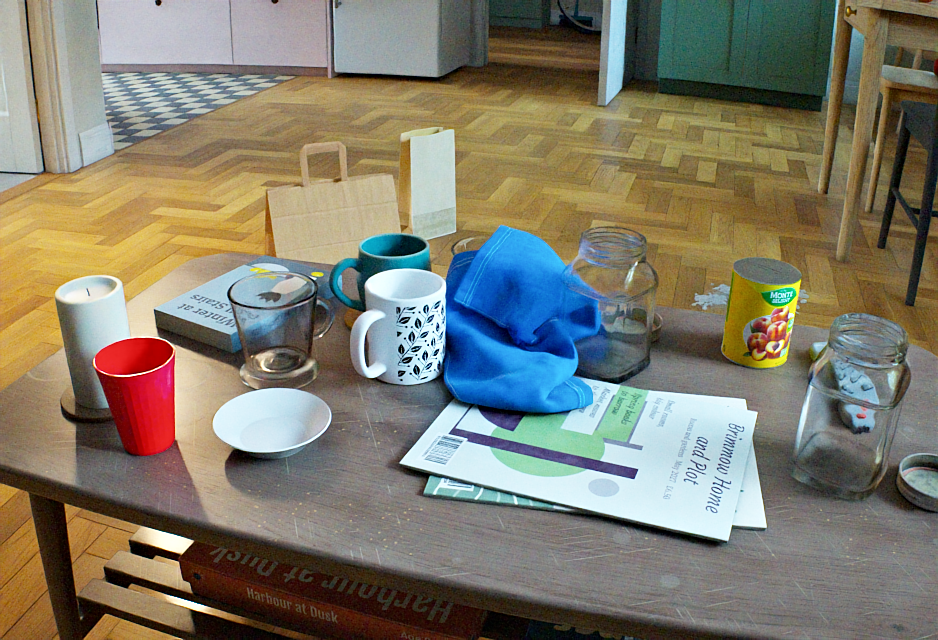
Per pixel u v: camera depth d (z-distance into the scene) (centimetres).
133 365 79.4
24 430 80.3
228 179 299.6
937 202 299.0
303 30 466.0
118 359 78.3
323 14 459.2
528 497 73.1
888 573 64.3
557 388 86.9
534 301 92.4
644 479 75.1
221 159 323.2
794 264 237.7
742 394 89.9
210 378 90.9
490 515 71.7
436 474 75.8
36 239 246.8
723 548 67.9
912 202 297.1
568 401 84.4
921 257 209.4
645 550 67.8
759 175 317.6
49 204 276.8
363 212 223.4
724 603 62.1
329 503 72.6
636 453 78.7
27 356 181.2
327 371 92.9
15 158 307.9
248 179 299.5
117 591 95.4
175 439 80.3
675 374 93.6
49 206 274.9
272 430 81.4
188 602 117.7
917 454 76.5
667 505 71.7
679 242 250.3
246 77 480.2
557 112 400.8
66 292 81.6
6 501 135.3
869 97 219.6
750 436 81.2
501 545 68.3
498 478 75.0
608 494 73.1
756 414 84.8
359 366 87.2
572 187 295.2
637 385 91.4
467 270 94.0
